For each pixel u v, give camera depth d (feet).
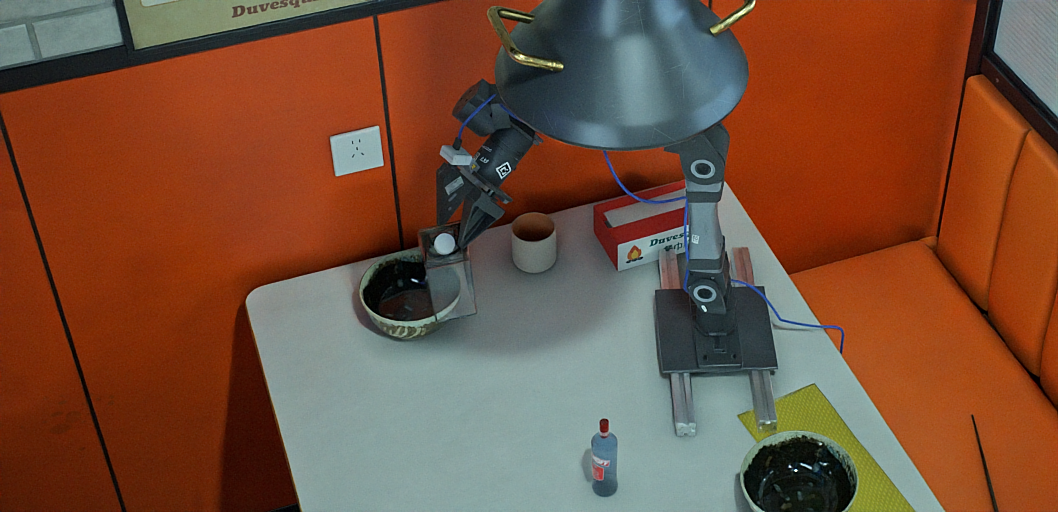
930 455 9.286
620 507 7.851
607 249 9.254
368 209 9.176
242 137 8.552
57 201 8.378
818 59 9.734
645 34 5.753
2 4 7.585
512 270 9.182
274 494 10.367
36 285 8.661
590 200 9.770
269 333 8.804
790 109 9.910
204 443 9.855
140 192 8.533
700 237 8.116
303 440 8.203
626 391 8.447
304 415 8.335
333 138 8.740
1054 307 9.436
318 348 8.712
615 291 9.039
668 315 8.712
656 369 8.568
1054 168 9.160
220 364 9.500
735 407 8.352
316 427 8.270
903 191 10.772
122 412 9.453
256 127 8.545
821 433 8.201
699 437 8.195
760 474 7.889
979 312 10.281
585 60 5.766
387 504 7.877
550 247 9.068
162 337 9.209
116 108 8.161
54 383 9.128
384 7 8.355
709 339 8.523
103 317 8.963
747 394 8.423
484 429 8.250
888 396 9.640
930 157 10.659
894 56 9.953
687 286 8.366
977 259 10.204
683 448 8.139
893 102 10.205
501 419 8.302
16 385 9.037
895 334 10.037
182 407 9.603
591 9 5.750
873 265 10.577
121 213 8.572
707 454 8.107
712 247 8.148
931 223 11.087
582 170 9.593
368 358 8.650
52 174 8.266
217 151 8.550
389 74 8.647
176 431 9.707
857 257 10.677
